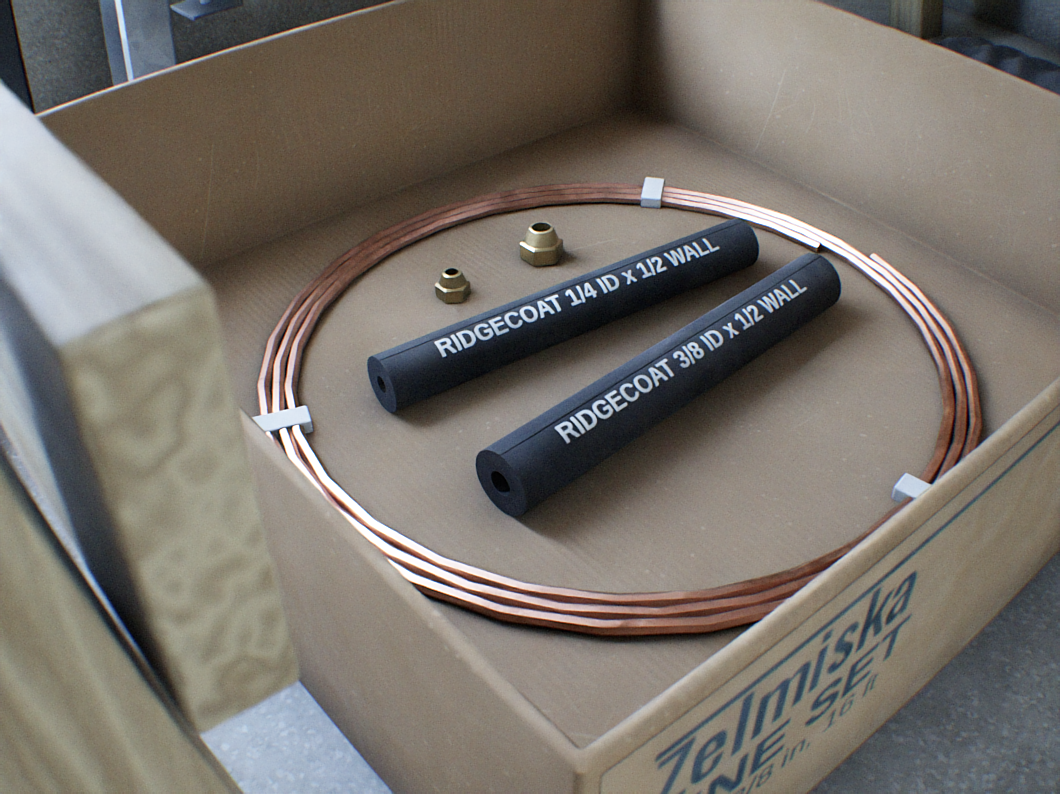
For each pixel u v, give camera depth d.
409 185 0.680
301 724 0.379
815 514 0.451
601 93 0.747
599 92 0.745
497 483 0.452
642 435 0.492
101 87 0.809
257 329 0.561
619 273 0.547
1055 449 0.346
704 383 0.495
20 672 0.117
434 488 0.467
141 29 0.719
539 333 0.523
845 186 0.652
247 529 0.129
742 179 0.683
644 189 0.657
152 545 0.120
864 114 0.616
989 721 0.371
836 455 0.479
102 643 0.123
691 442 0.488
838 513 0.451
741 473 0.471
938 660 0.375
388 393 0.497
